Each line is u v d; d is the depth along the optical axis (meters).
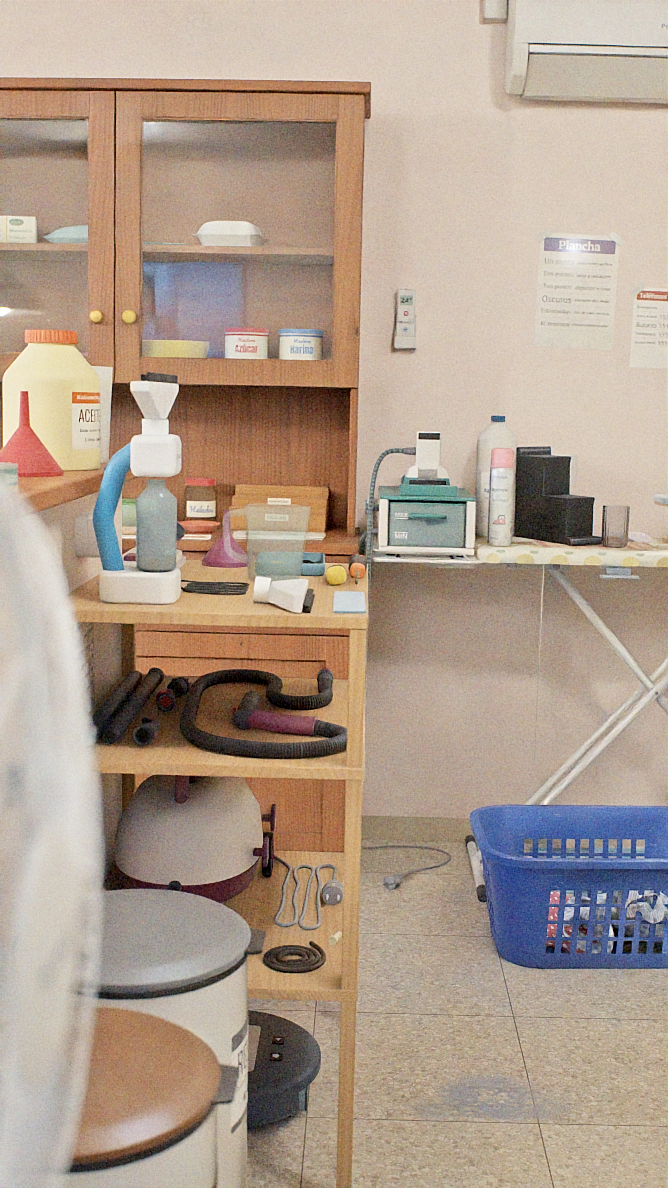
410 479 3.161
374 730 3.629
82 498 2.097
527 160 3.396
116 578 1.898
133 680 2.301
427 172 3.406
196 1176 1.276
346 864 1.896
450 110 3.382
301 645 3.171
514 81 3.230
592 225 3.417
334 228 3.154
